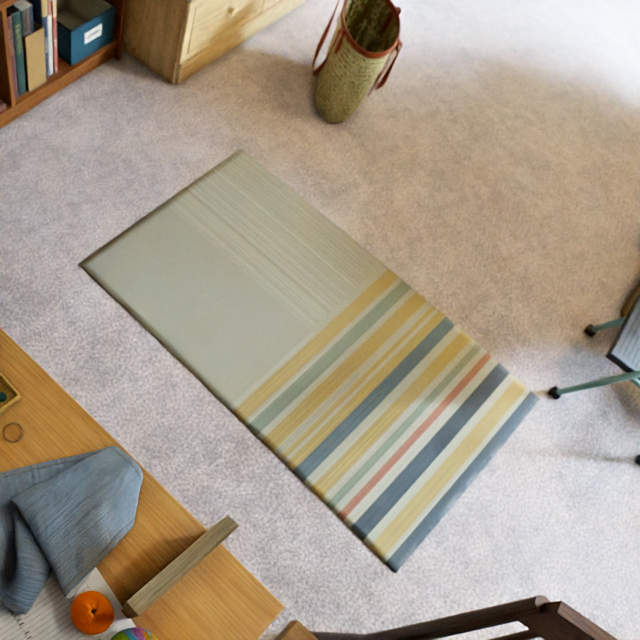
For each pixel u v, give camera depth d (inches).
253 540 60.74
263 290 71.35
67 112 81.22
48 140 79.25
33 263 72.03
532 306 72.04
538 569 60.25
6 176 76.82
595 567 60.43
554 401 67.35
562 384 68.20
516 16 93.49
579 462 64.69
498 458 64.59
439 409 66.37
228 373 67.24
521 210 77.67
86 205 75.40
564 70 88.98
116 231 74.05
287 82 84.80
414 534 61.17
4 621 29.33
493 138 82.42
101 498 30.15
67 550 29.23
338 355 68.46
